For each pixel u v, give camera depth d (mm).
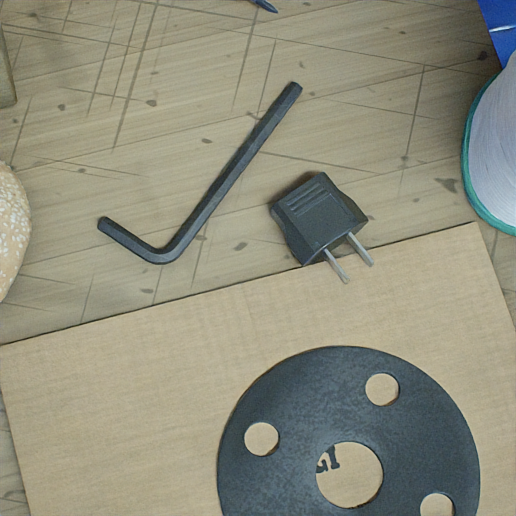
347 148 557
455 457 510
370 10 579
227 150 554
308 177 552
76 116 555
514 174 503
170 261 533
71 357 518
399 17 579
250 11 576
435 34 577
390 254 539
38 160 548
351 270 536
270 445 511
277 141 556
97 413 511
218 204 543
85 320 527
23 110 555
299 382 516
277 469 505
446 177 555
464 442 512
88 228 539
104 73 562
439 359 526
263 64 568
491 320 532
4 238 511
